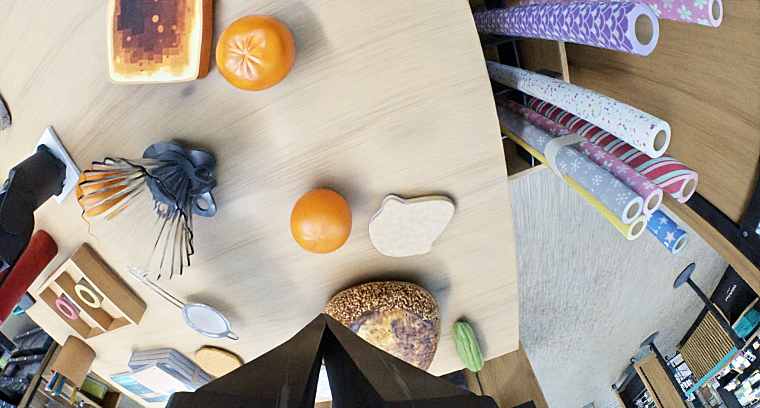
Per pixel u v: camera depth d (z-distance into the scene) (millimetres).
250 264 352
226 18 201
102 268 332
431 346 353
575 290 1666
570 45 532
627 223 272
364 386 66
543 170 1156
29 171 188
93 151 246
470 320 450
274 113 254
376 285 348
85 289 316
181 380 450
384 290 338
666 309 2180
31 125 208
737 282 1844
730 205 248
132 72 194
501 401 1455
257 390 52
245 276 363
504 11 349
